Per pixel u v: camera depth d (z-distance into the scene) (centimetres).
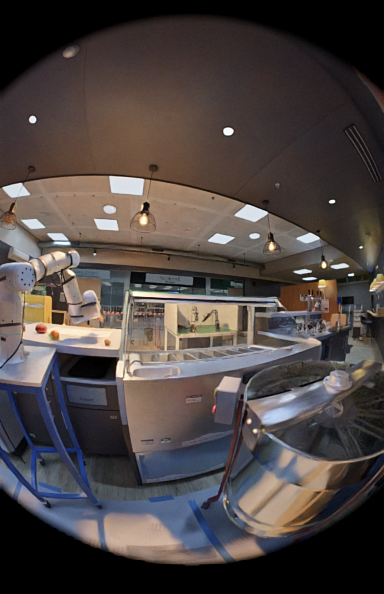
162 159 118.0
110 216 334.3
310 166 99.0
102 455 73.1
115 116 65.1
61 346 71.3
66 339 83.8
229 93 51.0
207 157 115.3
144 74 34.9
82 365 95.5
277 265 631.2
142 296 121.9
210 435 70.1
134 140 92.5
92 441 68.8
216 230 415.6
